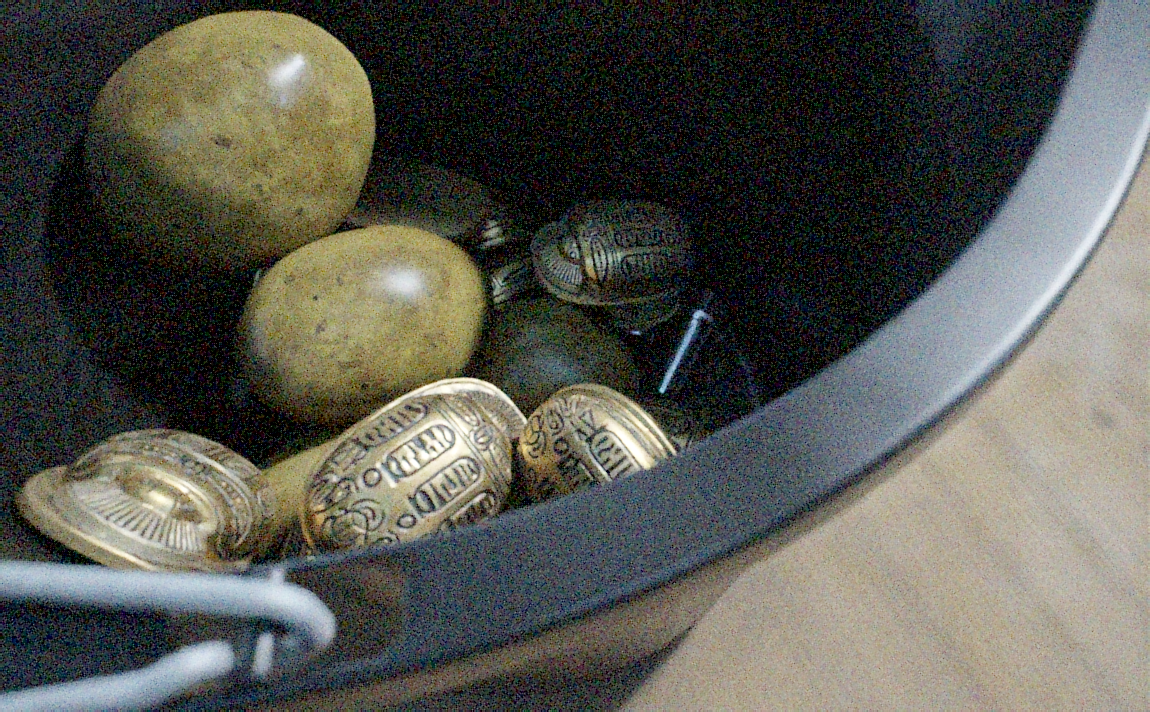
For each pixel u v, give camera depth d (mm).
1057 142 153
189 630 150
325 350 281
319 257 292
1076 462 415
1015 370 443
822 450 120
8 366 263
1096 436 423
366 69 367
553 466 260
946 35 245
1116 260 482
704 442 120
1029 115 178
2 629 107
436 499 250
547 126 407
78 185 300
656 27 357
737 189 384
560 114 401
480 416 269
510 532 113
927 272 210
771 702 354
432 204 359
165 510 230
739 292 421
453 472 255
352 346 284
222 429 355
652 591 110
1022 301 134
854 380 126
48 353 280
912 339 130
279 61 279
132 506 226
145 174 271
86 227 303
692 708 352
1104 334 455
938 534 394
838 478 117
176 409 331
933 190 237
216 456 256
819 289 343
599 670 309
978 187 195
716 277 432
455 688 286
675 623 285
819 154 325
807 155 333
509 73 386
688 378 418
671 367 400
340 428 303
